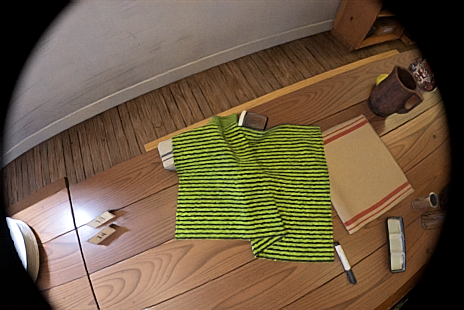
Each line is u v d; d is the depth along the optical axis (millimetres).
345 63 1793
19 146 1483
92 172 1493
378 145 686
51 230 621
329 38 1910
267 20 1576
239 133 666
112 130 1610
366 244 586
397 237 577
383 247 579
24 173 1507
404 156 678
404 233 569
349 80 794
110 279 571
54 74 1176
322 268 569
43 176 1493
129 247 603
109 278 572
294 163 676
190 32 1401
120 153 1539
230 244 601
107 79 1433
